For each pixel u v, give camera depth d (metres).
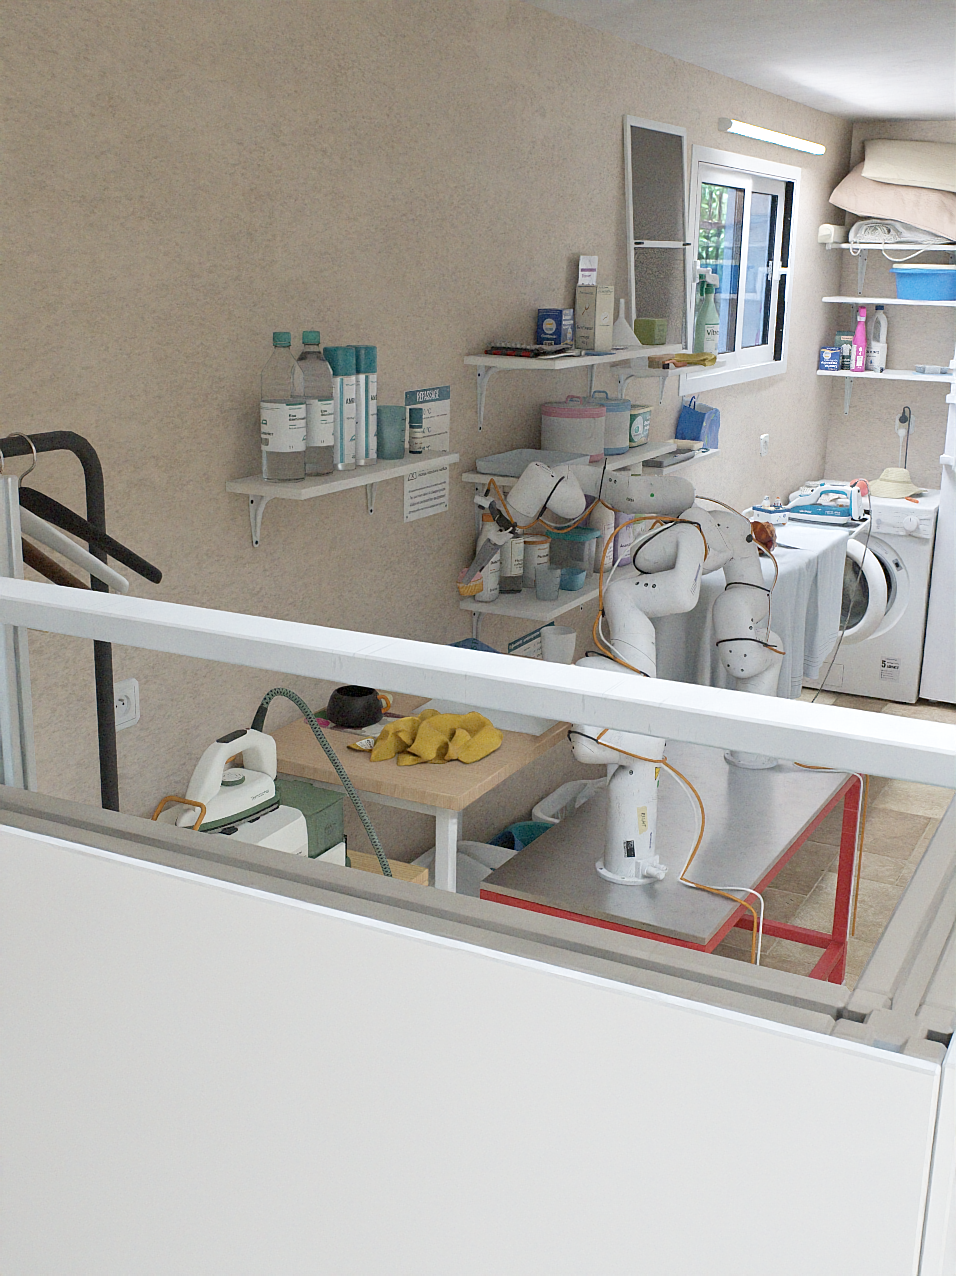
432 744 2.702
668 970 0.424
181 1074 0.491
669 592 2.717
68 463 2.289
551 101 3.640
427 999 0.436
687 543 2.766
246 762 2.439
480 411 3.515
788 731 0.589
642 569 2.845
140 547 2.472
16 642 1.311
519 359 3.342
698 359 4.392
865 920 4.091
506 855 3.508
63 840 0.499
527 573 3.706
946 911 0.474
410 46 3.017
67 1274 0.543
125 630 0.740
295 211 2.737
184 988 0.482
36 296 2.180
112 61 2.254
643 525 4.129
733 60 4.379
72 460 2.296
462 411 3.444
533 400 3.787
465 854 3.556
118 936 0.490
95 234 2.273
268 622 0.732
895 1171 0.378
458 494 3.484
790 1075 0.386
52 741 2.344
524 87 3.499
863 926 4.054
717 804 3.076
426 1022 0.438
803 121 5.619
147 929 0.483
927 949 0.448
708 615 4.250
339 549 3.040
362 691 2.971
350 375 2.773
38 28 2.112
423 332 3.228
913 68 4.475
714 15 3.569
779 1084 0.388
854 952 3.900
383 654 0.678
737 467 5.470
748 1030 0.389
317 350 2.866
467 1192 0.446
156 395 2.455
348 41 2.815
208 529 2.633
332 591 3.038
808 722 0.592
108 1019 0.502
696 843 2.869
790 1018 0.392
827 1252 0.393
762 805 3.076
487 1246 0.447
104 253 2.297
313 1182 0.474
